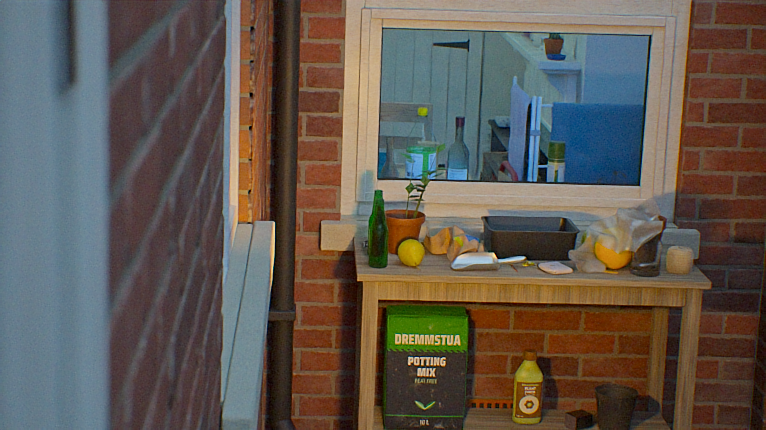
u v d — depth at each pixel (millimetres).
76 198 767
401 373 4512
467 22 4686
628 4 4697
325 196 4734
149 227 1226
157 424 1317
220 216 2218
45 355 735
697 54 4686
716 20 4665
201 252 1834
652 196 4821
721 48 4685
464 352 4507
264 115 4380
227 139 2814
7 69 636
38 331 713
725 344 4892
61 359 779
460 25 4687
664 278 4338
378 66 4704
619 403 4553
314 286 4795
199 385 1839
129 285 1082
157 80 1247
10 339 659
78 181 765
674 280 4320
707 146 4750
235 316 2819
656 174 4802
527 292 4336
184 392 1610
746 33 4678
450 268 4363
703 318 4870
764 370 4820
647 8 4702
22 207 665
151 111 1202
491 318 4842
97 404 811
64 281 773
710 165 4762
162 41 1286
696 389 4921
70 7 736
